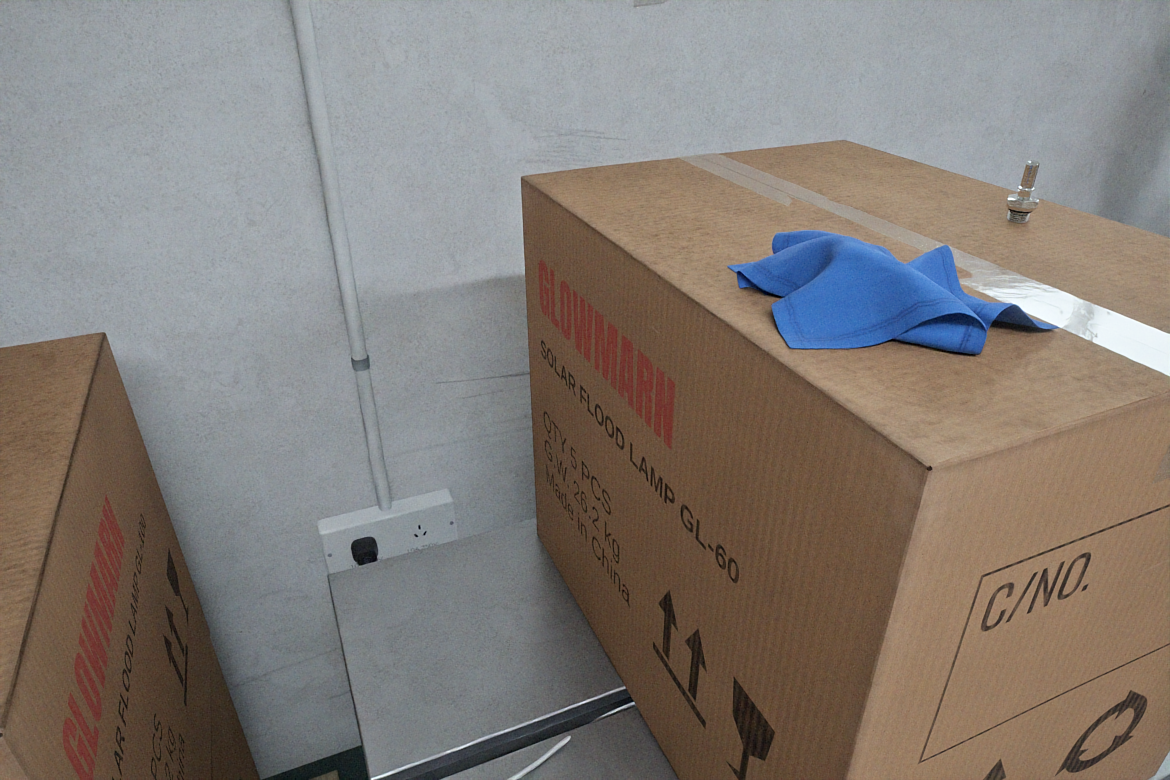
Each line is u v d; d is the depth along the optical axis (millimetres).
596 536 762
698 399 508
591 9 976
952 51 1227
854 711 418
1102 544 429
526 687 779
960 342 413
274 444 1078
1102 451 382
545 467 880
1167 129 1520
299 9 833
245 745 1144
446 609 871
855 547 388
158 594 808
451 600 883
